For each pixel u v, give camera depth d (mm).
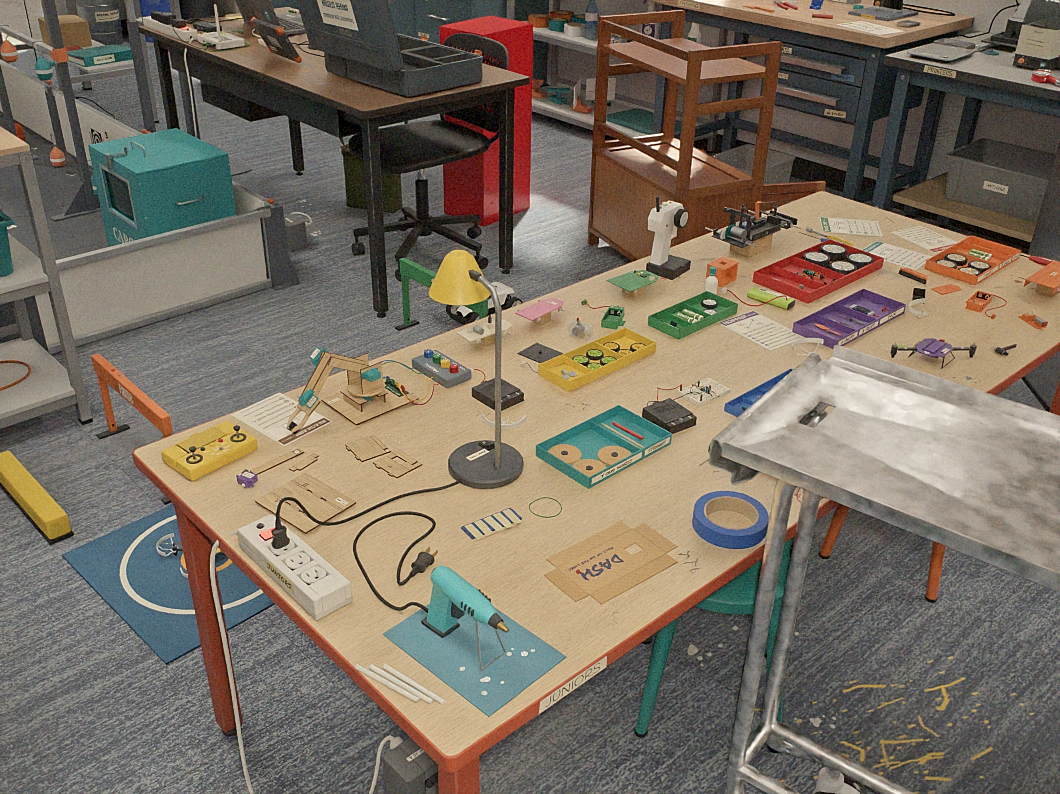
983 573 2518
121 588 2405
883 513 1192
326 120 3438
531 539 1548
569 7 5744
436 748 1212
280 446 1748
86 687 2152
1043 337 2149
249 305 3706
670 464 1724
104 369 2799
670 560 1509
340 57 3513
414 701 1269
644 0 5181
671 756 2028
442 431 1798
